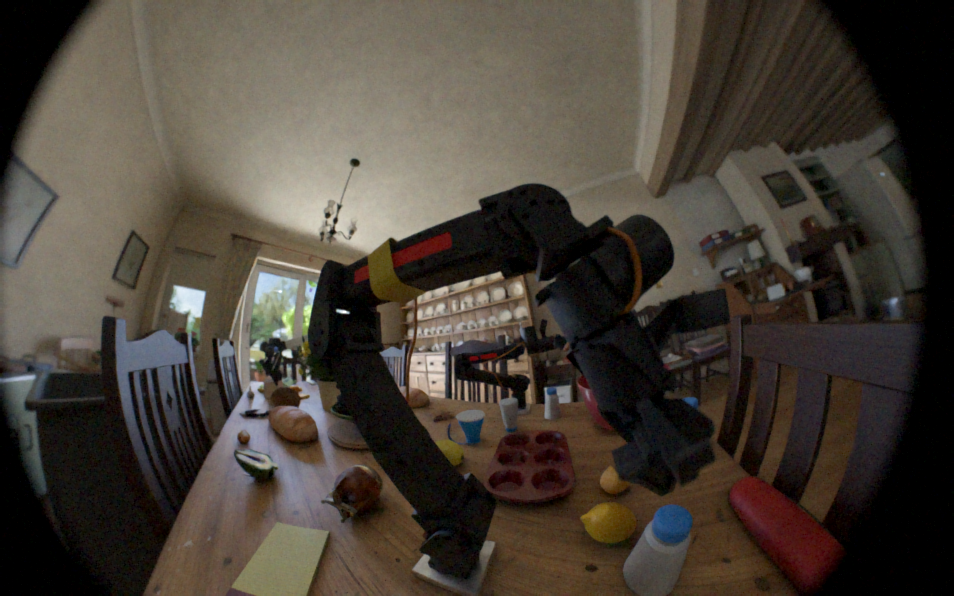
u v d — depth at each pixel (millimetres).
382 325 3584
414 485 108
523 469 252
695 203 1012
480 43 575
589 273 103
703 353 684
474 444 432
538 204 117
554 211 111
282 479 161
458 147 1587
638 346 77
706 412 455
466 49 625
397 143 1437
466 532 76
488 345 985
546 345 634
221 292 1264
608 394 85
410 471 114
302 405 659
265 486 118
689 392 813
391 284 165
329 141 1186
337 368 169
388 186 1982
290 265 2319
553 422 470
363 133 1232
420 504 100
